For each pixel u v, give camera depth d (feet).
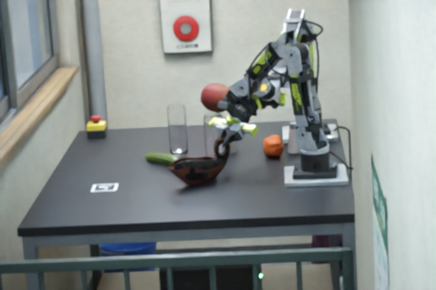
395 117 5.636
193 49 18.320
